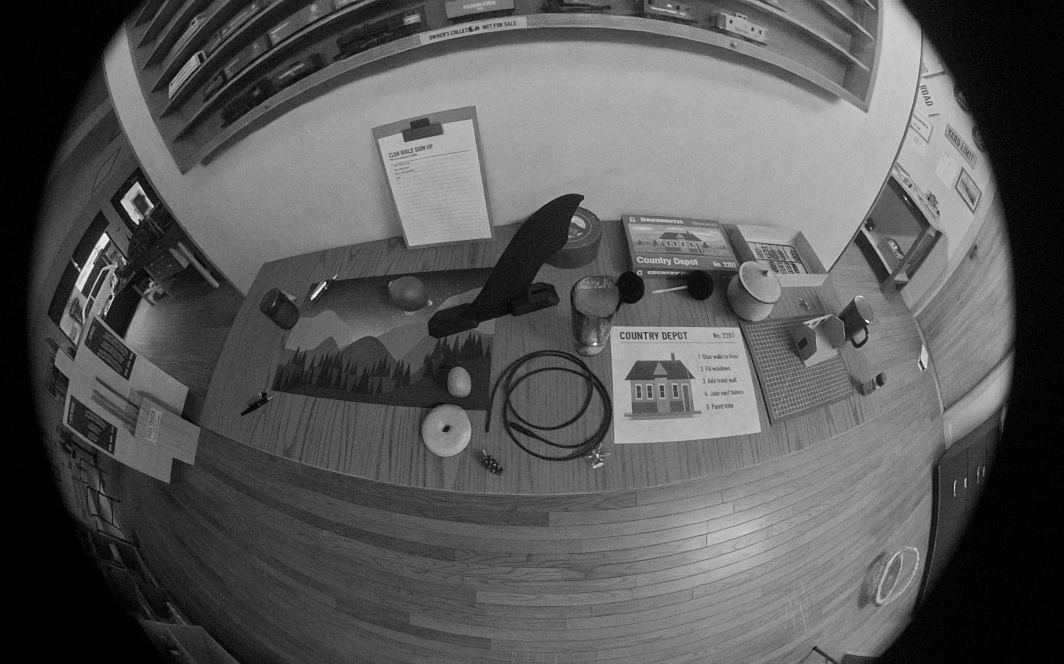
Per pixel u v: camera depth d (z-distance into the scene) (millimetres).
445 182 617
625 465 424
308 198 660
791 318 513
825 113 358
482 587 855
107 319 1842
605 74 439
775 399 430
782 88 361
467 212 667
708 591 710
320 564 879
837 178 489
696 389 472
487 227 692
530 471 436
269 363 595
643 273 602
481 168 595
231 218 666
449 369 545
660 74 420
